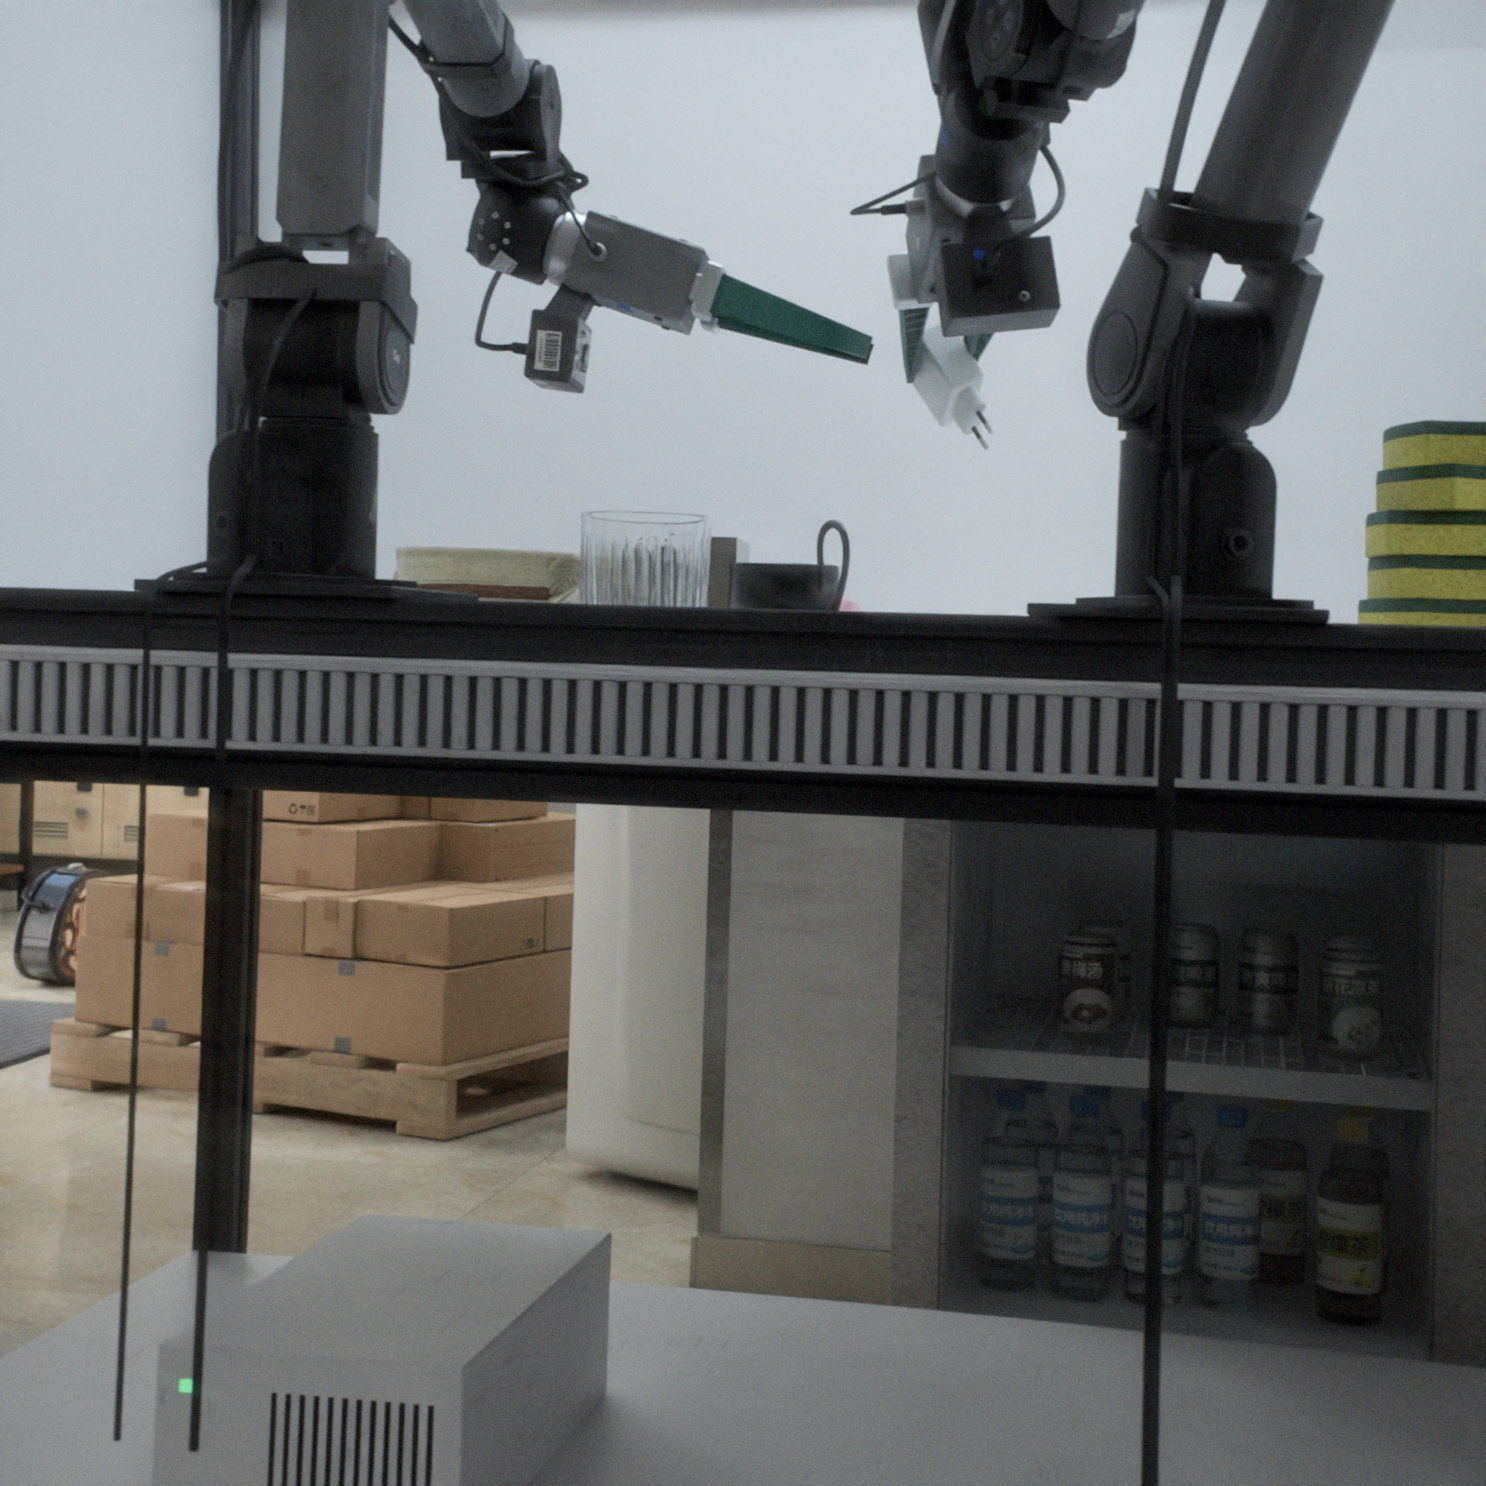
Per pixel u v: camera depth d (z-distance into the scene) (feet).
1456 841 3.598
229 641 3.994
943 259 4.548
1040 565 7.423
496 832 14.899
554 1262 6.115
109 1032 14.494
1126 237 7.354
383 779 3.937
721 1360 6.774
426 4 4.774
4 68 6.534
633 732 3.715
